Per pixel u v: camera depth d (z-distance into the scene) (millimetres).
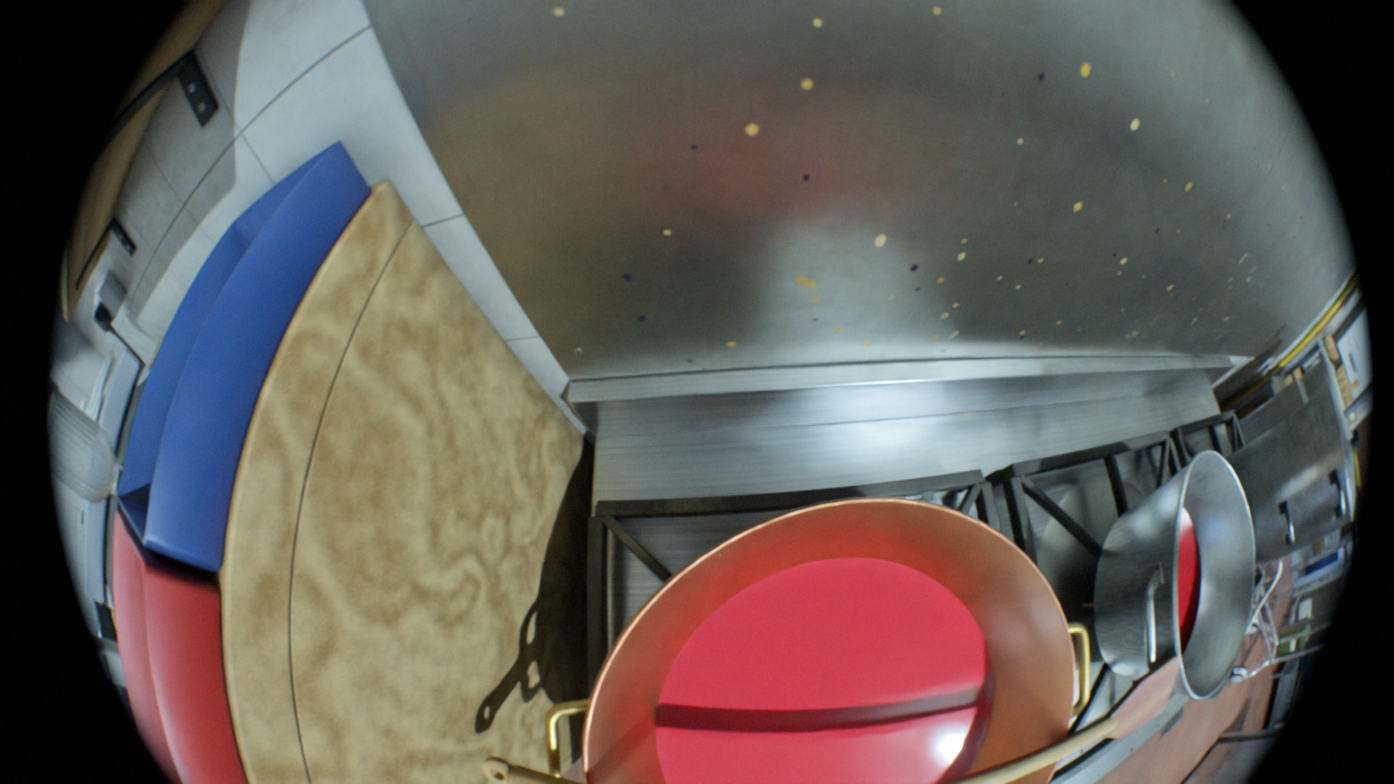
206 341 70
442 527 238
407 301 214
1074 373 401
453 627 224
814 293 317
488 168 191
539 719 303
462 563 254
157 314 157
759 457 485
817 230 256
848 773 226
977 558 262
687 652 288
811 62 149
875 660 274
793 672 276
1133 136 129
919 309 335
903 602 295
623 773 206
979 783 142
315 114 116
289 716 68
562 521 465
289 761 51
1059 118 144
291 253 116
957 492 447
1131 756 419
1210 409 448
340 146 131
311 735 74
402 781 113
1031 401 475
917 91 156
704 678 278
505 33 120
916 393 432
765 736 251
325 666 105
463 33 113
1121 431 459
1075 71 110
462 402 281
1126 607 239
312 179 118
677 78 158
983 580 264
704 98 169
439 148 170
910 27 122
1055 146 164
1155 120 107
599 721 208
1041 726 179
